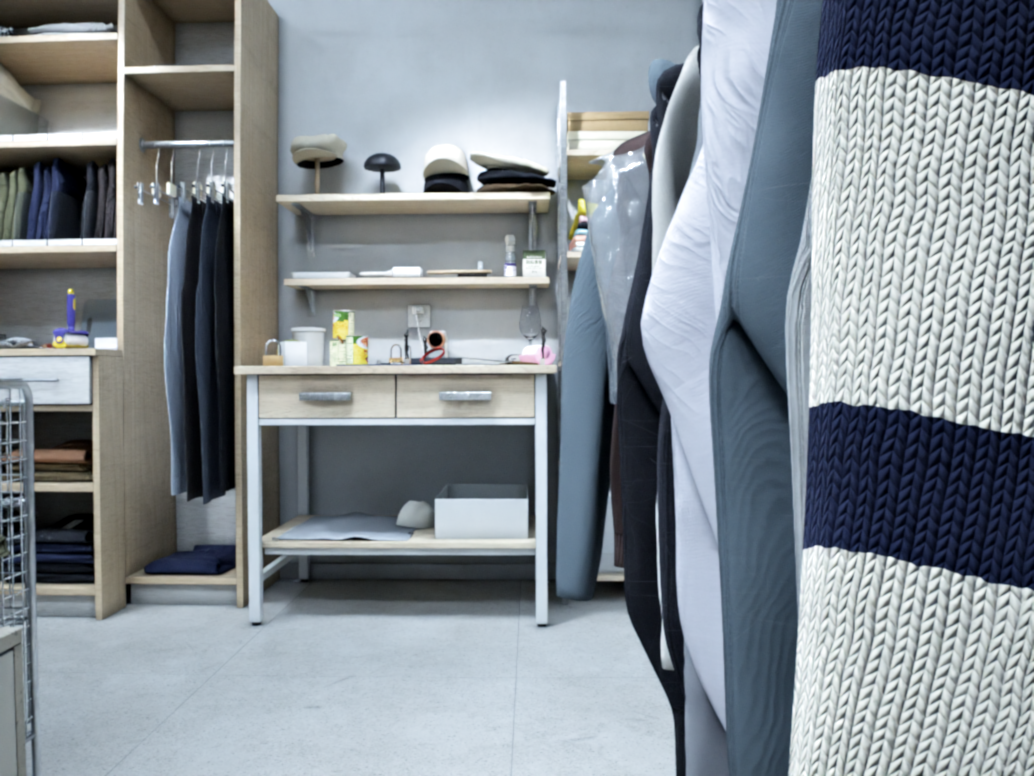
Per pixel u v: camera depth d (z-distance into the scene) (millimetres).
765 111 415
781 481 415
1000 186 170
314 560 3405
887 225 173
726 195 444
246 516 3002
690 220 503
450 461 3392
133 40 3022
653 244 754
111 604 2860
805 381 302
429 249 3385
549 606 2982
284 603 3024
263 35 3192
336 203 3168
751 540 410
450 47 3376
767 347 406
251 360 3065
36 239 3021
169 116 3338
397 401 2729
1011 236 169
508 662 2393
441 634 2658
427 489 3394
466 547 2765
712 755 543
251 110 3060
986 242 169
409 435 3394
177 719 1981
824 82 178
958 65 172
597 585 3281
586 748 1829
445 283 3215
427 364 2758
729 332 421
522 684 2219
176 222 2907
